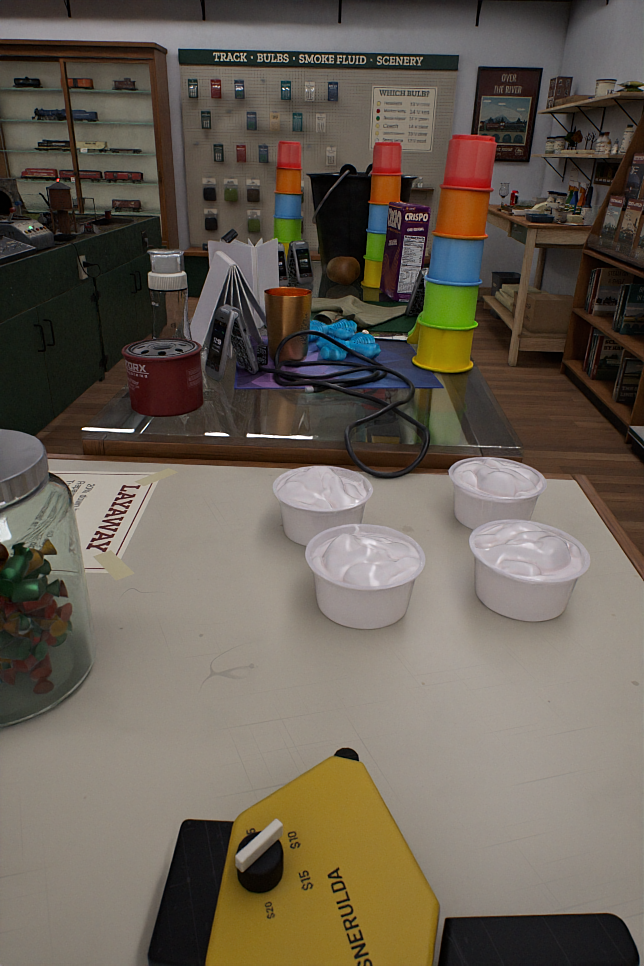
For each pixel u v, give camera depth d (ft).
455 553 2.115
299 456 2.708
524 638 1.749
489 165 3.163
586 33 16.592
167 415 2.792
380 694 1.555
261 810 1.119
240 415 11.584
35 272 10.021
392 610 1.752
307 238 20.729
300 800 1.139
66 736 1.422
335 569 1.729
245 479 2.555
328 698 1.539
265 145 19.627
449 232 3.277
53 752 1.384
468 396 3.322
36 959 1.031
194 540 2.147
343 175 5.590
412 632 1.760
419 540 2.181
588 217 14.839
